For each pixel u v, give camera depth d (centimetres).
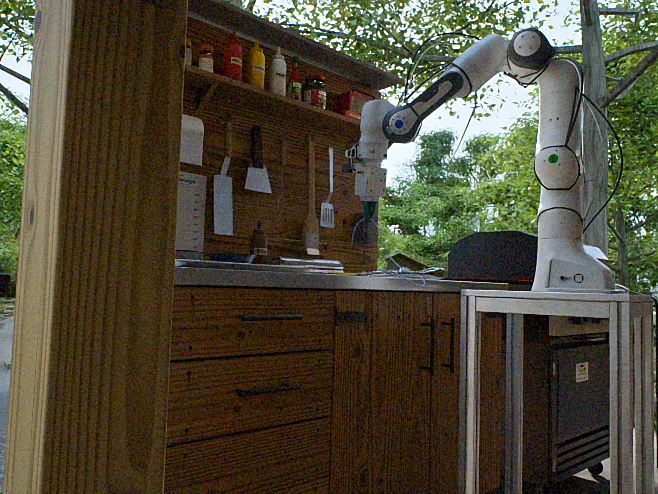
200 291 118.3
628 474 121.0
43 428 58.9
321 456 140.6
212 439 119.6
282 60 198.9
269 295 130.8
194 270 115.6
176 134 69.8
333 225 226.5
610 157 1532.0
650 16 1097.2
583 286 141.9
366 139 169.4
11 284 2244.1
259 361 128.3
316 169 224.0
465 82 158.3
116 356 63.9
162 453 67.4
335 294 145.9
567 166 141.0
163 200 68.4
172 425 113.1
